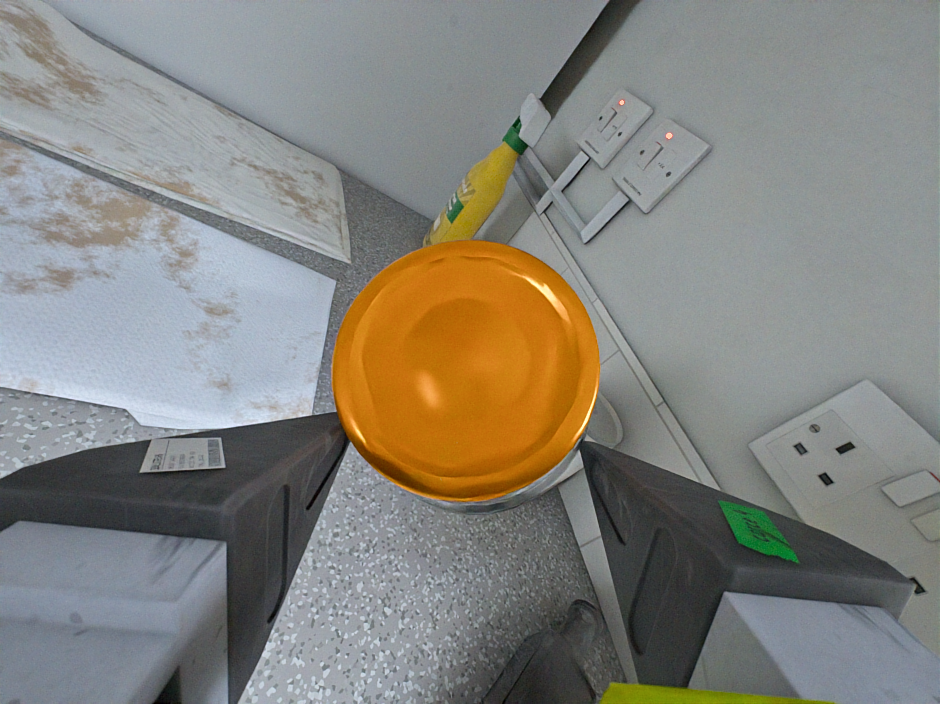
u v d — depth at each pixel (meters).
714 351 0.348
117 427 0.220
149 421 0.230
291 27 0.488
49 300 0.235
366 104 0.565
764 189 0.355
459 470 0.080
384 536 0.275
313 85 0.535
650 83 0.506
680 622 0.058
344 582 0.241
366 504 0.282
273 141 0.523
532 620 0.304
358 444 0.082
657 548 0.067
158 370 0.247
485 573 0.305
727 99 0.411
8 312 0.218
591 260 0.497
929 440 0.227
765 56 0.392
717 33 0.446
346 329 0.089
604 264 0.478
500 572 0.314
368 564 0.256
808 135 0.339
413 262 0.093
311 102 0.549
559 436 0.080
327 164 0.577
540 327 0.088
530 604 0.312
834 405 0.263
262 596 0.058
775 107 0.369
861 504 0.240
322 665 0.209
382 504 0.289
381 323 0.091
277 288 0.342
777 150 0.356
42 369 0.211
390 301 0.092
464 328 0.089
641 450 0.368
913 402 0.246
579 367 0.084
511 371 0.086
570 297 0.089
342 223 0.502
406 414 0.084
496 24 0.531
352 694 0.208
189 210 0.359
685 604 0.057
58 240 0.259
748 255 0.349
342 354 0.087
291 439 0.073
